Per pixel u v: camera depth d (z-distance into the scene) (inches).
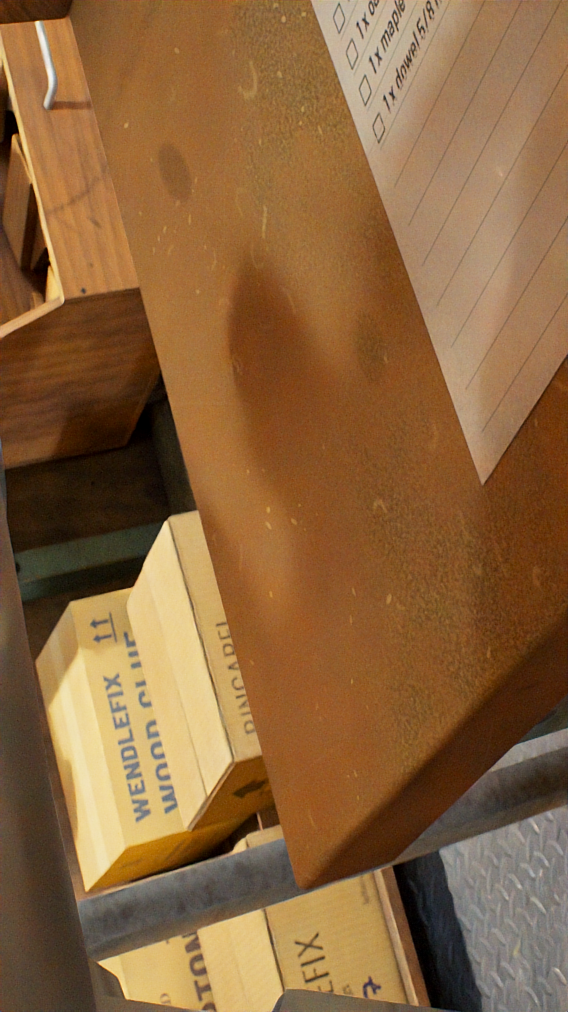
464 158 15.55
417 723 17.50
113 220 93.80
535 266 14.79
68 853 100.93
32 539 107.01
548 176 14.47
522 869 79.89
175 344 21.71
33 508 107.76
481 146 15.29
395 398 17.14
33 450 103.54
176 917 38.80
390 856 20.68
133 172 22.26
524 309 15.01
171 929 39.08
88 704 94.44
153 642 91.62
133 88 21.95
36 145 93.66
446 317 16.12
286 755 20.27
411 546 17.20
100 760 93.81
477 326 15.69
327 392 18.36
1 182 110.48
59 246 91.98
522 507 15.42
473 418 15.92
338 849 19.45
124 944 38.55
